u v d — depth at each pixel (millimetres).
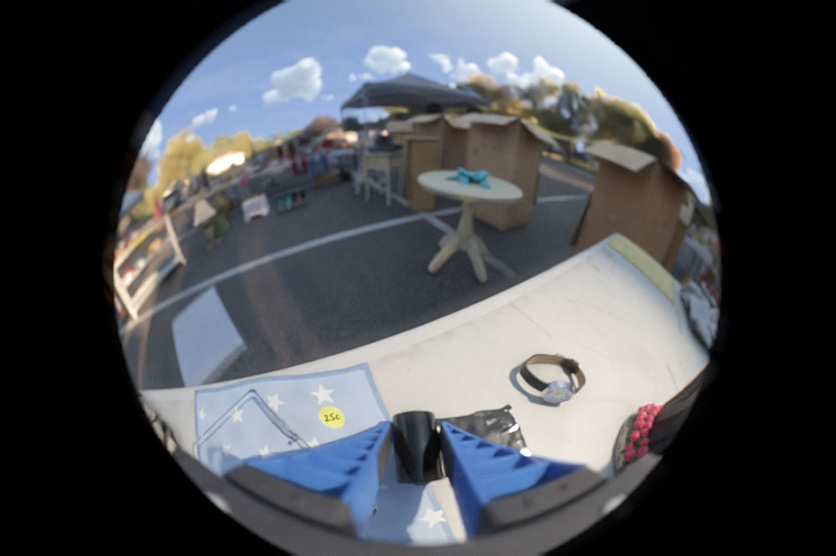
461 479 53
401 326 1135
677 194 464
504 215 1966
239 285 1332
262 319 1096
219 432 89
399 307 1244
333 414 137
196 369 684
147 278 1277
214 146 37251
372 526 63
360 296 1306
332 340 1037
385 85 3285
